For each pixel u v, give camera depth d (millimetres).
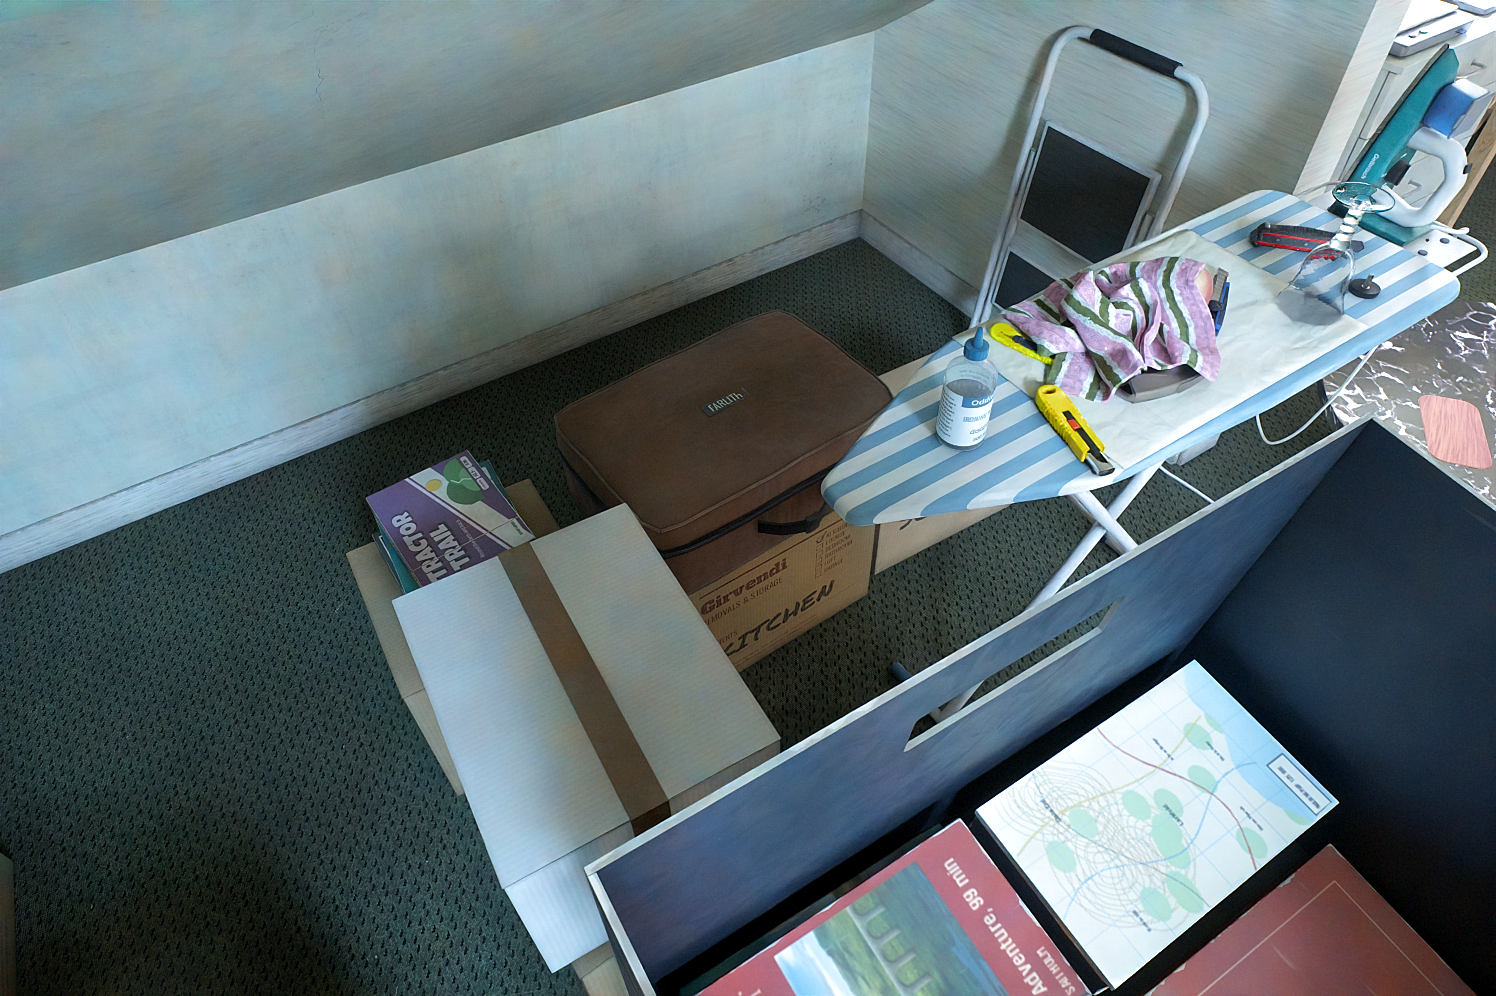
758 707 1161
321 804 1783
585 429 1656
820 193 2884
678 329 2763
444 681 1198
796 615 1952
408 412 2532
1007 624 411
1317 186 1638
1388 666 546
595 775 1105
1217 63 1824
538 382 2614
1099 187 2107
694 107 2456
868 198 2970
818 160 2798
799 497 1657
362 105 1287
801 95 2620
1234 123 1845
